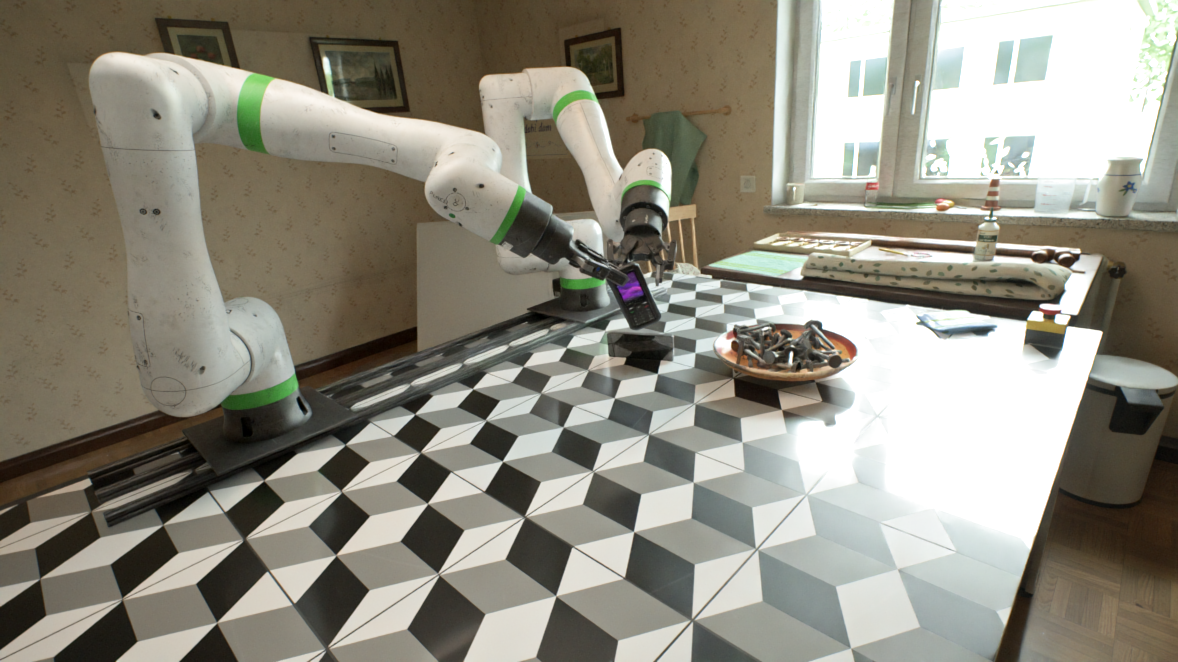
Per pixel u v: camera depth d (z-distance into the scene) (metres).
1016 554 0.702
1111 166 1.939
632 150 3.268
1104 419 1.773
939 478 0.854
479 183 0.875
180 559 0.815
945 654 0.584
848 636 0.613
